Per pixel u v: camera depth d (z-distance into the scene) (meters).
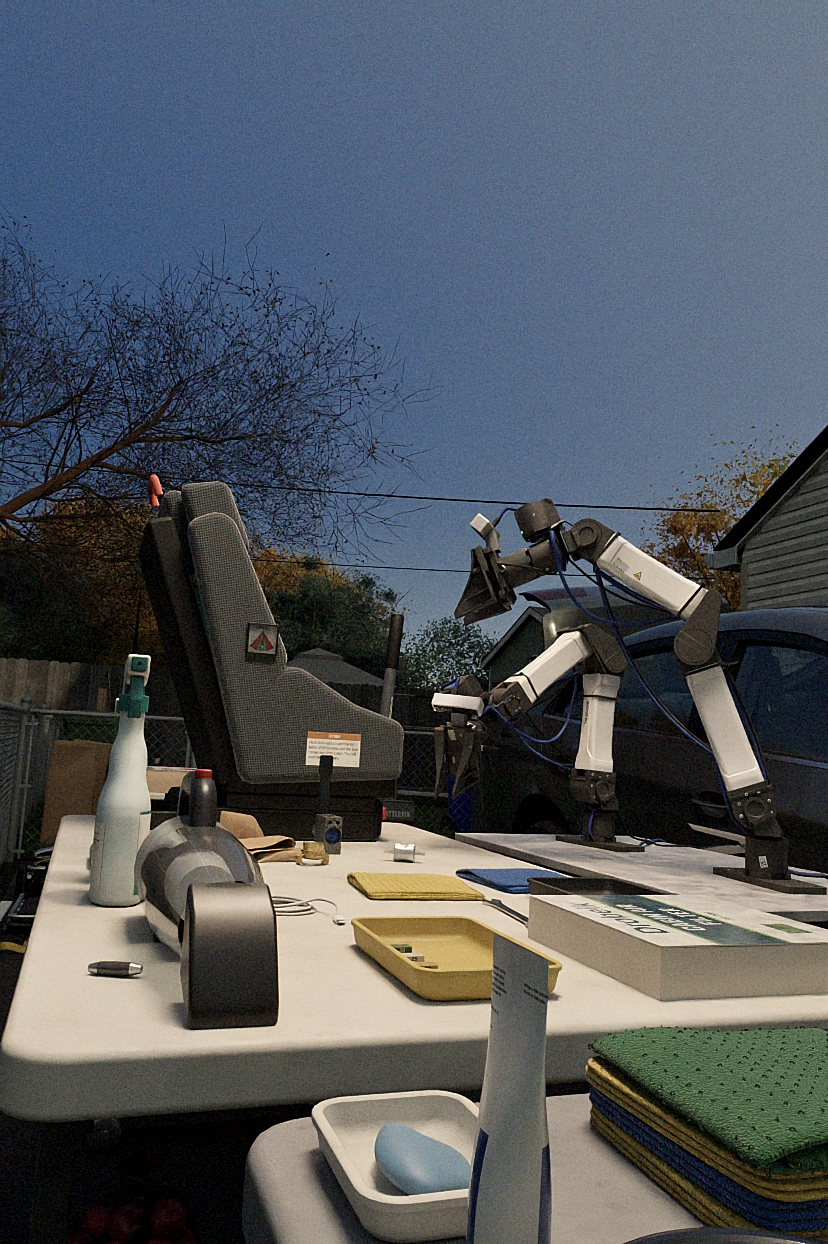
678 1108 0.402
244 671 1.644
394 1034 0.609
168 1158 2.016
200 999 0.596
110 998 0.649
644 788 3.263
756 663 3.054
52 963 0.735
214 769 1.674
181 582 1.671
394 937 0.870
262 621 1.664
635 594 1.570
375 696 15.176
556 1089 2.554
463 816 8.891
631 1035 0.482
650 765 3.241
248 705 1.641
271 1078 0.576
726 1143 0.371
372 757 1.709
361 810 1.735
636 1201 0.397
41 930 0.849
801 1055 0.467
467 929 0.889
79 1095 0.539
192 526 1.642
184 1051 0.562
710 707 1.454
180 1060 0.559
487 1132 0.295
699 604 1.458
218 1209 1.812
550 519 1.569
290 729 1.662
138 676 1.014
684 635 1.458
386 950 0.749
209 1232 1.727
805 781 2.557
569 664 1.832
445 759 1.668
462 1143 0.431
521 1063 0.292
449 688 1.735
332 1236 0.355
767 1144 0.360
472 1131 0.430
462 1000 0.694
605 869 1.482
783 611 2.943
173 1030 0.588
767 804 1.405
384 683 2.490
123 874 0.979
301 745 1.666
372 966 0.783
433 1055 0.612
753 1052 0.463
